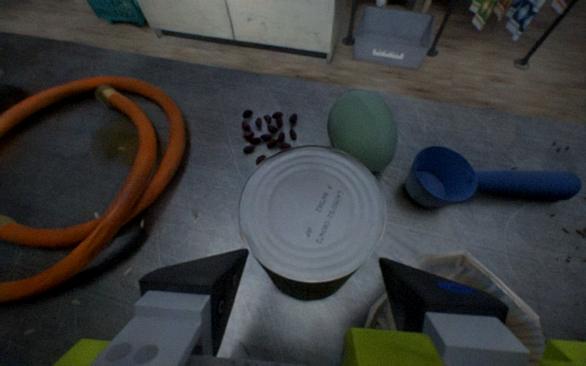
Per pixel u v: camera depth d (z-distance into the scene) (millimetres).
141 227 245
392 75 1551
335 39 1639
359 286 215
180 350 76
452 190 239
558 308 202
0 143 300
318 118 296
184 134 281
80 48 371
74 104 322
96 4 1762
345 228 132
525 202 241
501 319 88
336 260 125
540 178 222
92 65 354
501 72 1523
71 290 224
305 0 1319
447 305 88
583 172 252
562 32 1654
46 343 206
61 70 352
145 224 248
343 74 1574
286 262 126
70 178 274
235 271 129
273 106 307
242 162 274
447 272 189
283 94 314
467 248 225
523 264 217
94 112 315
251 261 228
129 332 81
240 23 1522
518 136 273
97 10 1824
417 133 280
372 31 1721
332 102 305
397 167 263
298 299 213
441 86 1496
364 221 133
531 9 1159
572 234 226
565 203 239
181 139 274
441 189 247
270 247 129
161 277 97
